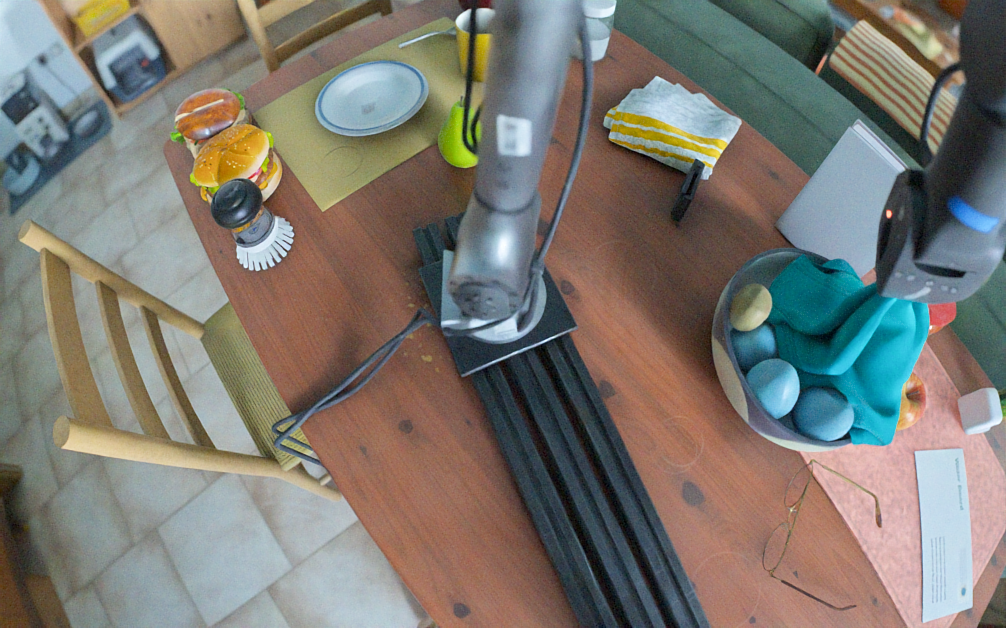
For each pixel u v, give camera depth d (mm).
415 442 483
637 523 423
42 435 1179
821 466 464
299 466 960
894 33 1549
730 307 459
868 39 615
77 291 1398
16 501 1079
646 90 674
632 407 499
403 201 604
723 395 504
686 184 561
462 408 498
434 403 500
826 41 704
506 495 463
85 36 1404
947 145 198
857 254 497
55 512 1082
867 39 615
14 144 1653
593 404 470
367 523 449
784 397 405
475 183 337
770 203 615
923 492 442
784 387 402
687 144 602
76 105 1815
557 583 428
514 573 432
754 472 469
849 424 382
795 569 425
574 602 395
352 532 1126
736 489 462
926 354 519
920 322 364
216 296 1388
